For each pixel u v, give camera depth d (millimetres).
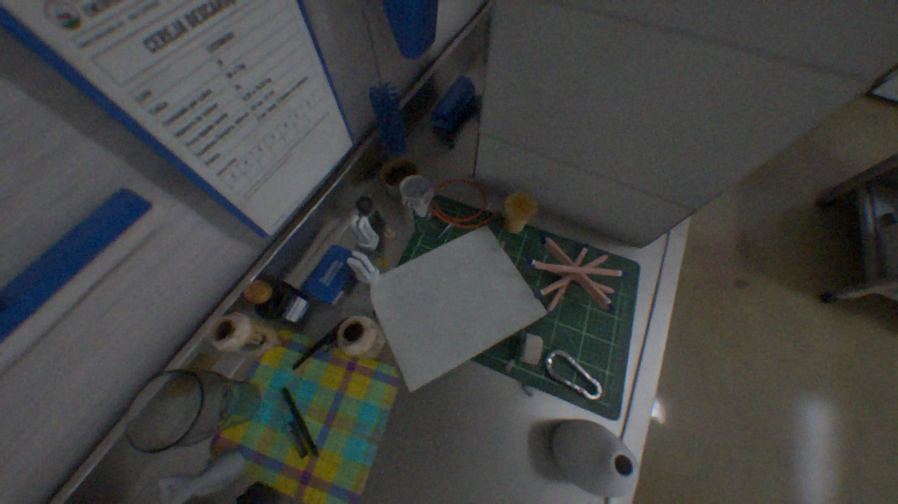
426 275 558
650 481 1045
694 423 1122
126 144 285
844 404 1140
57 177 252
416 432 448
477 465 429
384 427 452
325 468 429
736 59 289
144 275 351
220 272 445
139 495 416
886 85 1828
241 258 470
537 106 435
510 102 450
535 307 527
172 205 346
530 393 452
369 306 537
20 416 298
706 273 1393
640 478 1050
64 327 301
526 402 464
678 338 1264
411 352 500
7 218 236
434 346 501
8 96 212
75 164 259
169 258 369
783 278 1376
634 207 503
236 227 437
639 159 426
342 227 608
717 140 358
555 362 487
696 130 360
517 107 452
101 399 365
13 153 225
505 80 424
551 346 499
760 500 1014
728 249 1448
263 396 472
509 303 532
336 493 415
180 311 413
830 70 264
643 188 464
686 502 1017
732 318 1297
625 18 304
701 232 1492
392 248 589
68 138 248
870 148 1731
